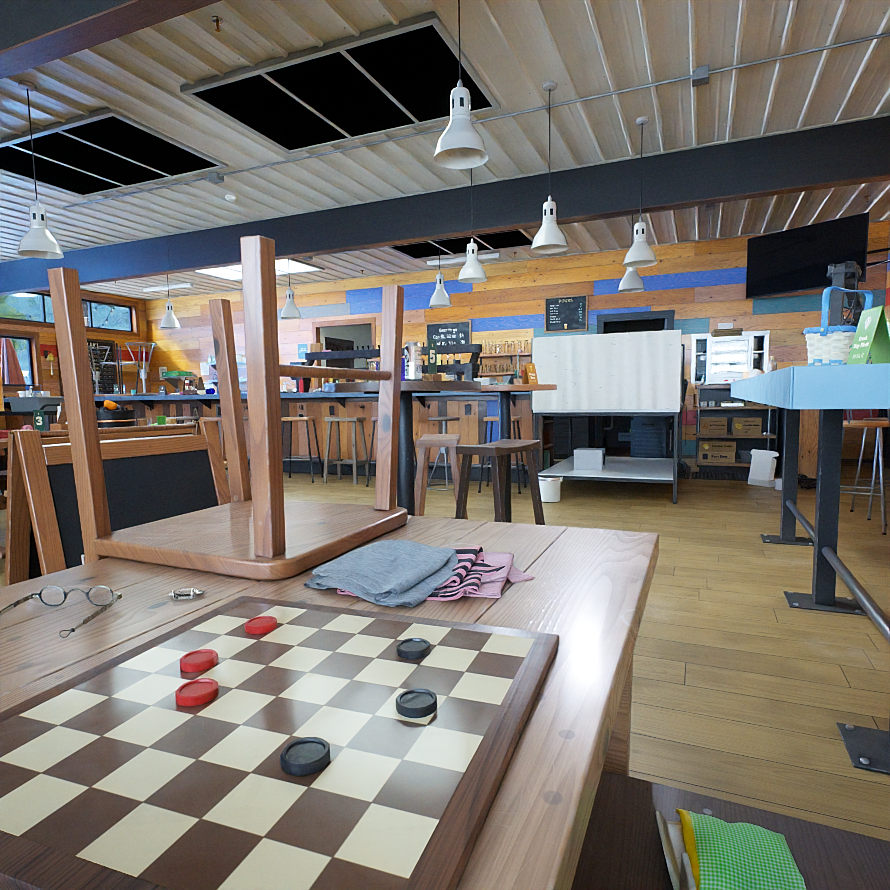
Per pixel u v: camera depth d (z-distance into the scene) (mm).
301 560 824
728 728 1746
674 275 8539
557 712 459
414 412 7015
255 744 402
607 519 4625
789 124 4966
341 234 6880
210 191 6333
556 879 305
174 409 8525
